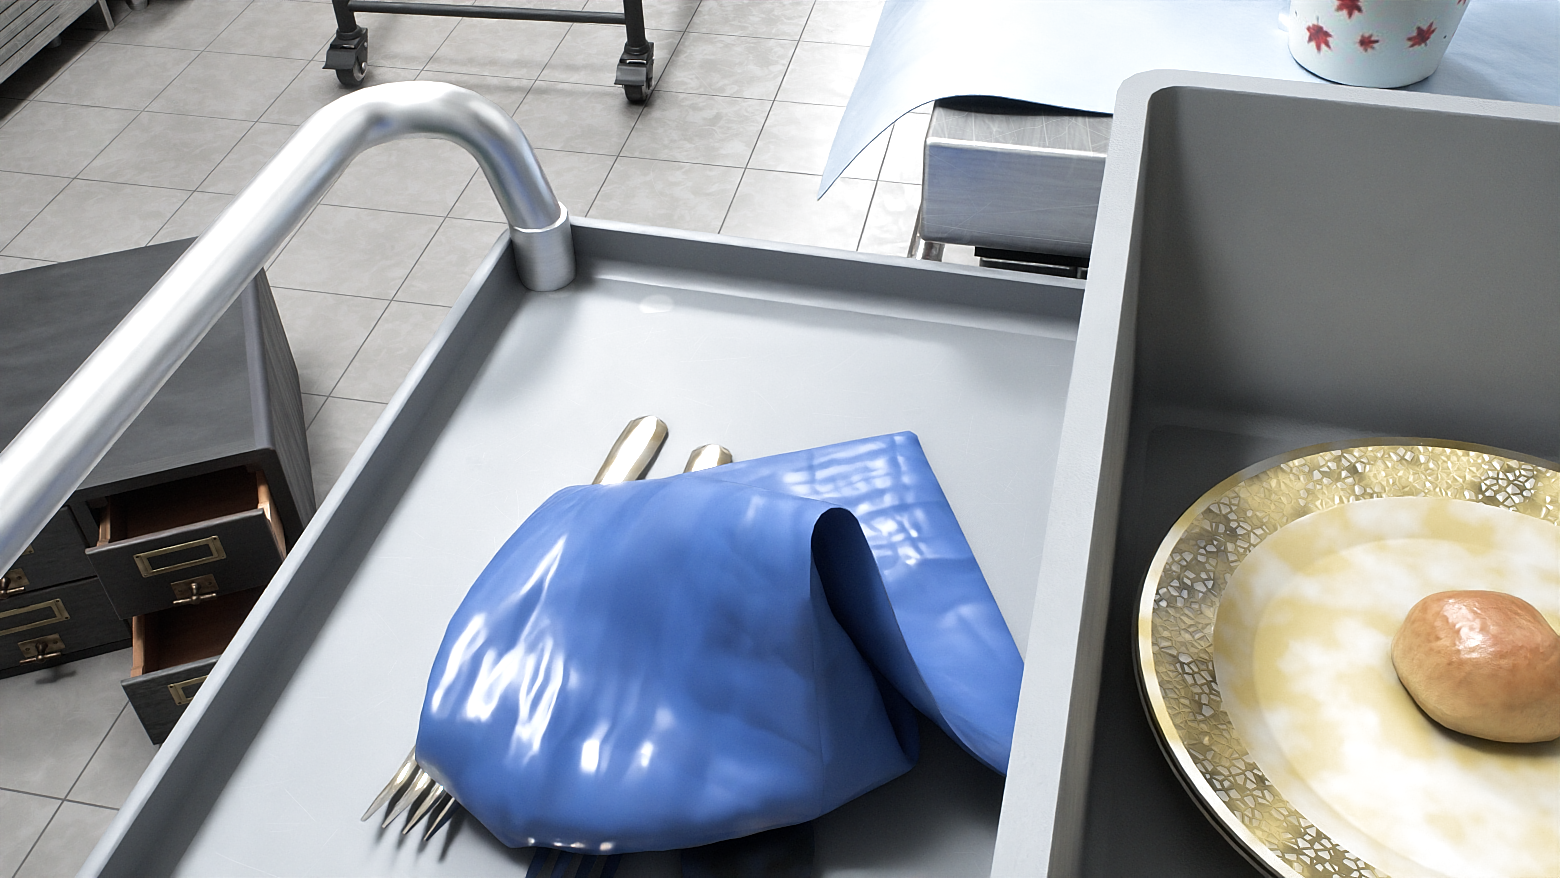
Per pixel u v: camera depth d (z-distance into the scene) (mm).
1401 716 436
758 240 602
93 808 1420
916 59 622
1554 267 479
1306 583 476
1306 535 485
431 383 553
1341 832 404
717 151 2255
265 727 456
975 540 507
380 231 2119
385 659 475
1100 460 348
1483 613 422
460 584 498
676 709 408
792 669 383
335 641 481
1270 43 611
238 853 424
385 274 2043
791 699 389
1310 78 590
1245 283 509
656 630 408
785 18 2564
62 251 2102
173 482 1571
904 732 431
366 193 2193
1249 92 469
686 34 2530
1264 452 531
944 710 424
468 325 578
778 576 376
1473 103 461
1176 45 612
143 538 1391
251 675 458
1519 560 480
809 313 601
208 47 2536
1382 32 560
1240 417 540
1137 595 462
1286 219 491
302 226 2133
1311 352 519
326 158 542
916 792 434
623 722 407
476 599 427
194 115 2370
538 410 561
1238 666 448
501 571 431
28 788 1439
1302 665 451
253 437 1464
